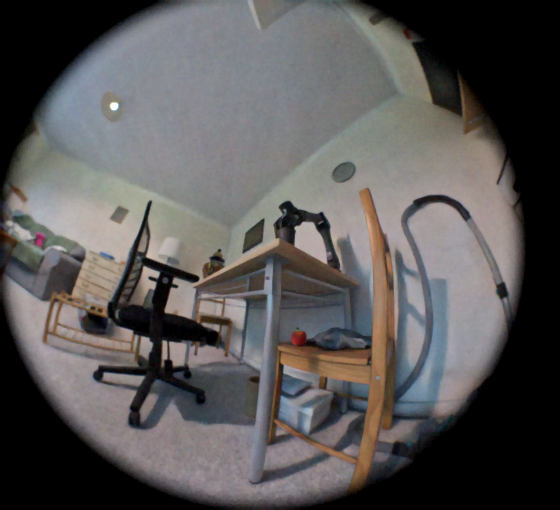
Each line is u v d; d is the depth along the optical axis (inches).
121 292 15.15
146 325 14.95
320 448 4.67
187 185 81.84
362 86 24.81
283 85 32.30
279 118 45.12
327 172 48.16
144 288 67.07
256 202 93.35
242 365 42.38
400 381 10.66
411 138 19.84
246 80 31.23
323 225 31.96
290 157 61.98
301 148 56.69
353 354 9.70
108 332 29.39
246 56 22.53
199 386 22.39
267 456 5.83
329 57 19.02
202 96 35.93
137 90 25.50
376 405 4.74
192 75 27.05
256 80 31.21
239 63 24.96
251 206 97.09
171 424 8.39
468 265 8.03
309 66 23.95
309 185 55.32
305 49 18.31
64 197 37.43
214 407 15.84
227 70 27.21
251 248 78.60
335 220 38.79
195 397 16.63
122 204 70.10
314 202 49.35
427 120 14.11
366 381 6.80
